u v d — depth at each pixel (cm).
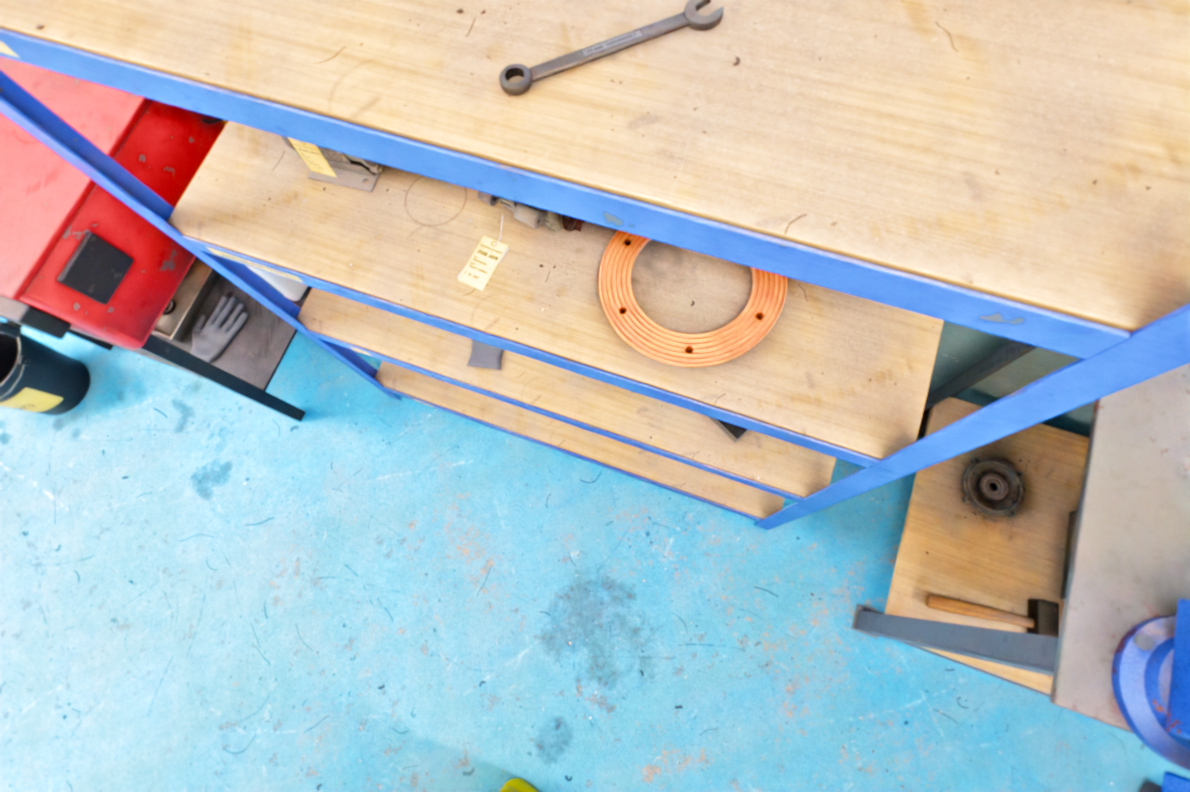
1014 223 41.1
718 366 84.6
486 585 169.9
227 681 167.7
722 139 44.9
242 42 51.4
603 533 171.6
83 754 165.0
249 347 173.8
